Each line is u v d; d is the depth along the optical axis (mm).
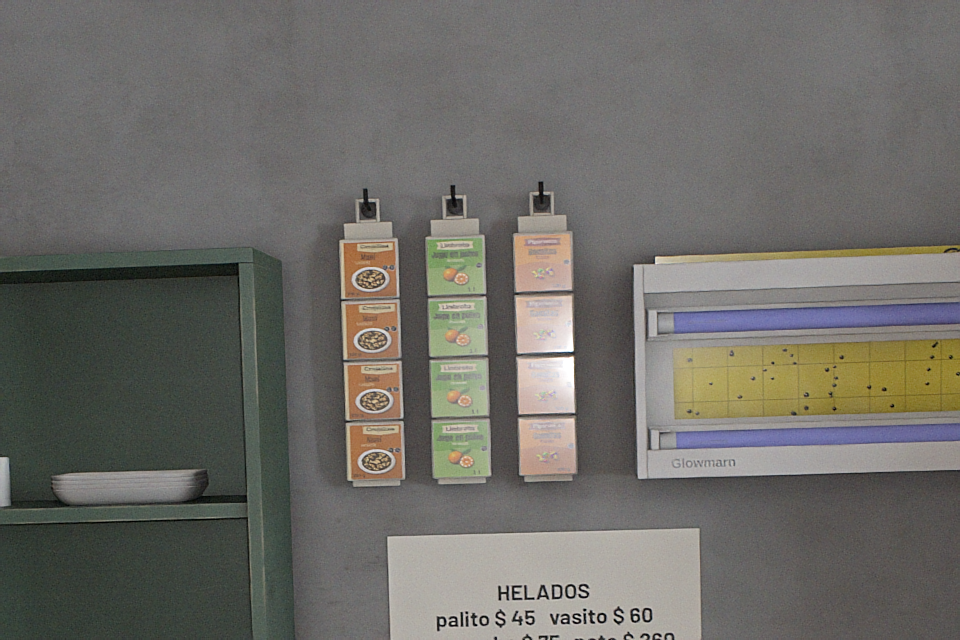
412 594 2900
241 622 2914
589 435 2860
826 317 2739
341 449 2891
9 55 2880
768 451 2713
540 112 2825
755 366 2815
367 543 2900
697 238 2823
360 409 2850
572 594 2881
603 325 2845
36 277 2775
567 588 2880
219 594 2913
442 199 2820
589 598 2879
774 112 2799
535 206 2835
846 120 2792
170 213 2881
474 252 2815
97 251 2895
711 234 2821
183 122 2868
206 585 2913
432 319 2829
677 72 2805
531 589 2885
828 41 2784
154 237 2886
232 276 2870
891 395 2805
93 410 2904
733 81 2800
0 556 2935
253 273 2620
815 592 2854
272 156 2862
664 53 2804
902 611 2846
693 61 2802
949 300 2754
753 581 2859
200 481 2756
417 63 2833
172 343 2886
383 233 2831
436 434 2845
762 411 2822
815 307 2749
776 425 2789
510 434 2869
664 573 2867
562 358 2820
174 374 2889
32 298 2897
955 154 2784
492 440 2872
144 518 2668
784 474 2714
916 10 2771
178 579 2916
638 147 2818
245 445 2641
